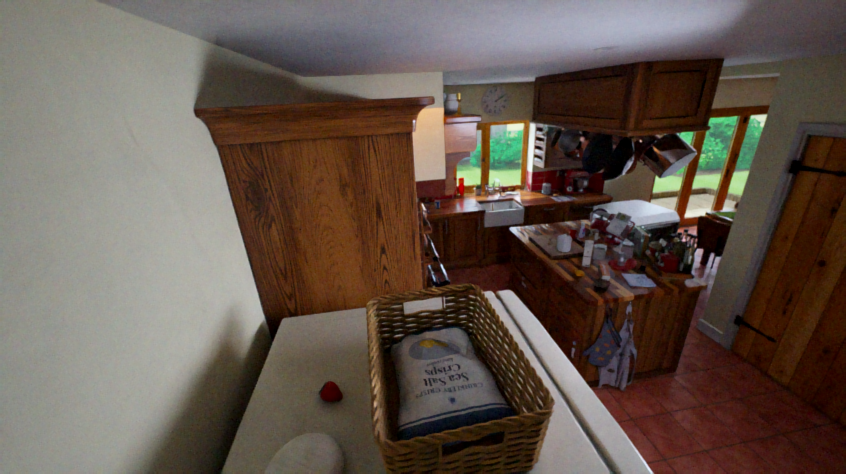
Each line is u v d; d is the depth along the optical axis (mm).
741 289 3018
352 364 700
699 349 3227
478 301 703
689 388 2818
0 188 305
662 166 2359
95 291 392
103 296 403
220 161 745
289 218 816
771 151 2693
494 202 5044
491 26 739
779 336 2777
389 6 539
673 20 780
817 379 2555
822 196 2413
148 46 538
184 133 614
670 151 2318
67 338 353
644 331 2742
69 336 355
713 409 2626
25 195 326
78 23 409
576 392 612
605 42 1091
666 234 3991
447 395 528
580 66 2141
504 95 4680
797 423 2486
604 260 3055
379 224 859
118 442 402
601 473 477
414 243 894
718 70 2099
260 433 562
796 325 2651
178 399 518
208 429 589
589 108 2529
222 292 691
